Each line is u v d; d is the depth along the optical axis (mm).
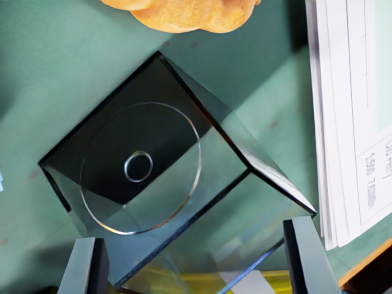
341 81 428
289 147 477
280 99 433
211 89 391
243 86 404
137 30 332
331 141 474
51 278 438
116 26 323
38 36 304
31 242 402
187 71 371
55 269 434
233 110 415
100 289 157
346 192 537
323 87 422
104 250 167
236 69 390
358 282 2466
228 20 323
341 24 387
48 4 295
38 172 364
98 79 341
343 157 498
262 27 377
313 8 371
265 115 436
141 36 336
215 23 322
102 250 165
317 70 413
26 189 369
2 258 398
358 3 382
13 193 365
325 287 144
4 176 353
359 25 397
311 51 398
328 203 545
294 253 157
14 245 396
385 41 424
